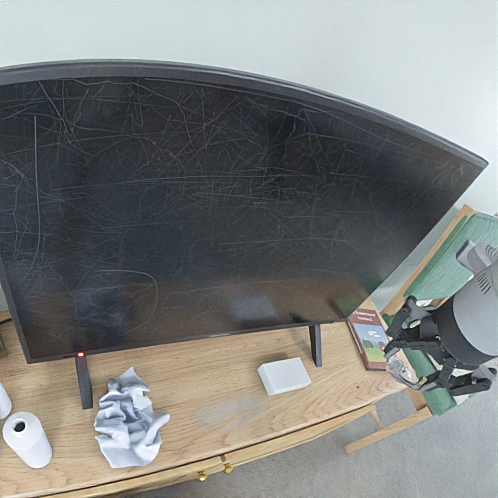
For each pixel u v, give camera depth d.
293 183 0.266
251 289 0.437
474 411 1.075
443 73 0.233
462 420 1.058
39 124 0.201
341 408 0.546
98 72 0.169
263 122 0.206
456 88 0.248
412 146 0.203
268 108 0.194
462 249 0.195
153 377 0.587
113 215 0.295
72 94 0.182
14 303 0.393
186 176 0.259
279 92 0.179
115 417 0.523
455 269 0.586
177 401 0.565
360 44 0.233
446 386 0.237
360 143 0.213
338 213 0.304
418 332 0.248
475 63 0.199
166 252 0.352
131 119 0.205
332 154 0.229
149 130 0.215
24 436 0.393
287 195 0.281
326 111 0.188
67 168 0.241
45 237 0.308
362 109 0.180
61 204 0.275
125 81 0.176
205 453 0.520
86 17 0.234
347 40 0.233
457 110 0.284
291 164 0.245
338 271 0.413
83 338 0.495
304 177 0.259
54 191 0.260
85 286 0.387
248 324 0.533
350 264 0.398
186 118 0.206
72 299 0.406
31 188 0.253
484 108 0.262
